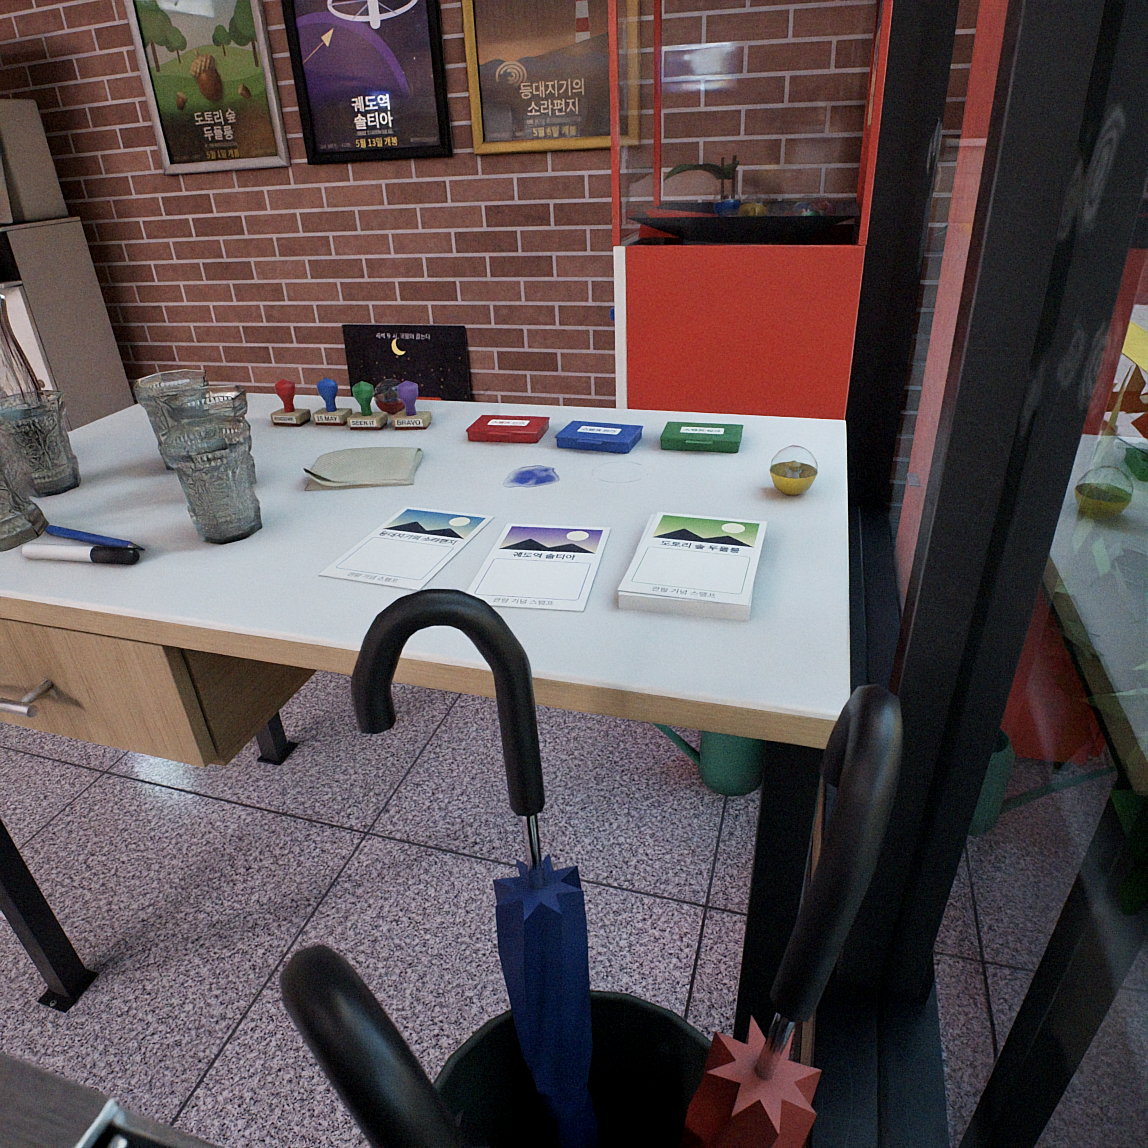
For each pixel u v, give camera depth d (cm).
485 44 195.7
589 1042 57.4
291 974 23.5
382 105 210.0
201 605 64.8
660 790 147.5
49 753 163.6
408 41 200.4
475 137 206.1
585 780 150.8
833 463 86.1
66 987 112.7
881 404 149.8
